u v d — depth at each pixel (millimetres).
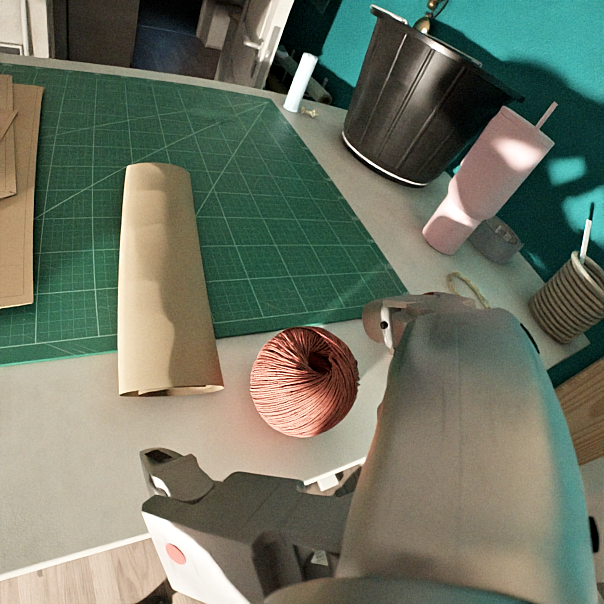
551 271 730
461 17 813
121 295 283
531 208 754
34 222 307
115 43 2597
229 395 286
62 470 202
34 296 263
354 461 290
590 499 287
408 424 58
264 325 341
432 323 89
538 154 427
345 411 256
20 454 196
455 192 513
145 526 202
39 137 386
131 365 248
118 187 383
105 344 266
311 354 270
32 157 342
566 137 657
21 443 200
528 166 442
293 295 381
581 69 602
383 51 545
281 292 377
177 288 303
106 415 236
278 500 75
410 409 61
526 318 566
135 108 512
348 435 304
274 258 407
